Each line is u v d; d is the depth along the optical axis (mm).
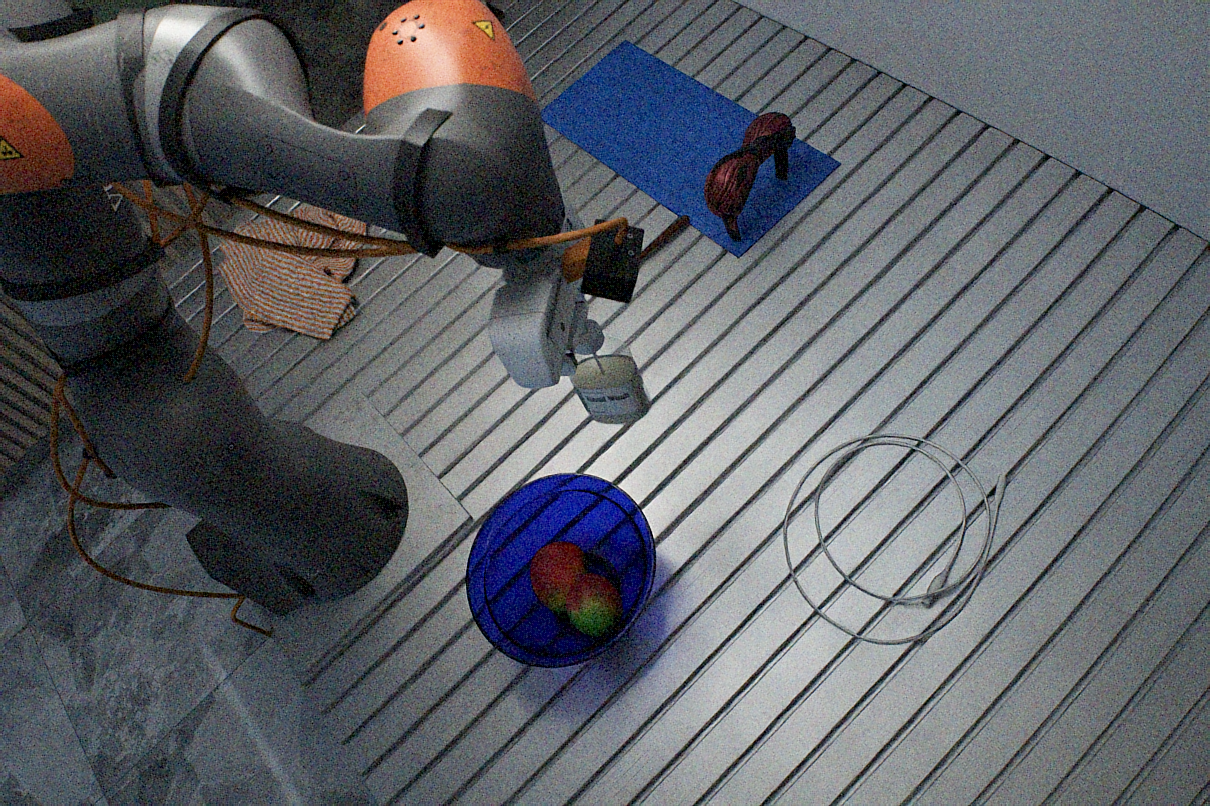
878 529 1088
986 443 1104
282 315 1508
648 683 1074
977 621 1008
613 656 1101
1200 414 1046
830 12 1430
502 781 1065
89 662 2230
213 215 2524
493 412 1324
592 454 1245
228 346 1538
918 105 1386
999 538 1045
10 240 742
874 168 1351
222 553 1136
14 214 742
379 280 1518
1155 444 1057
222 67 610
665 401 1254
